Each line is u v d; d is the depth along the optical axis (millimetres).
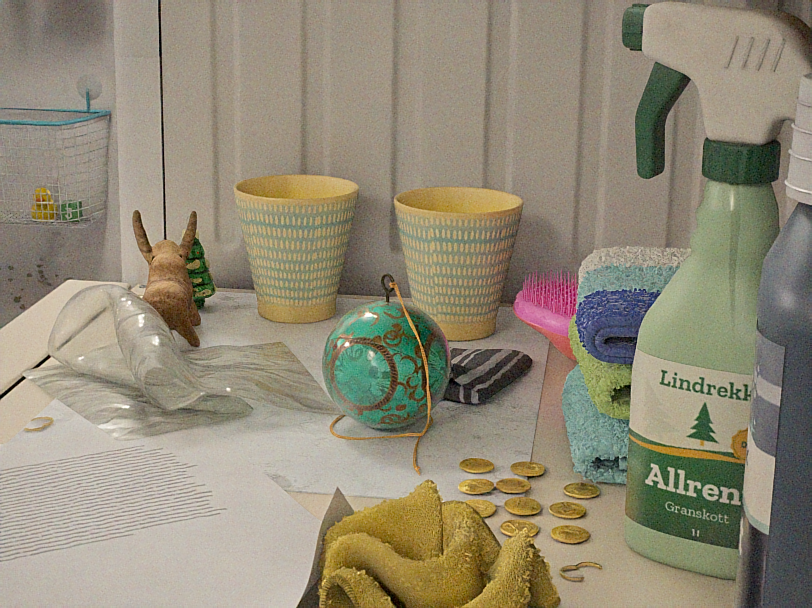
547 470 840
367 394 859
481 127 1148
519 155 1150
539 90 1135
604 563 728
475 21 1127
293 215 1061
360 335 862
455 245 1032
